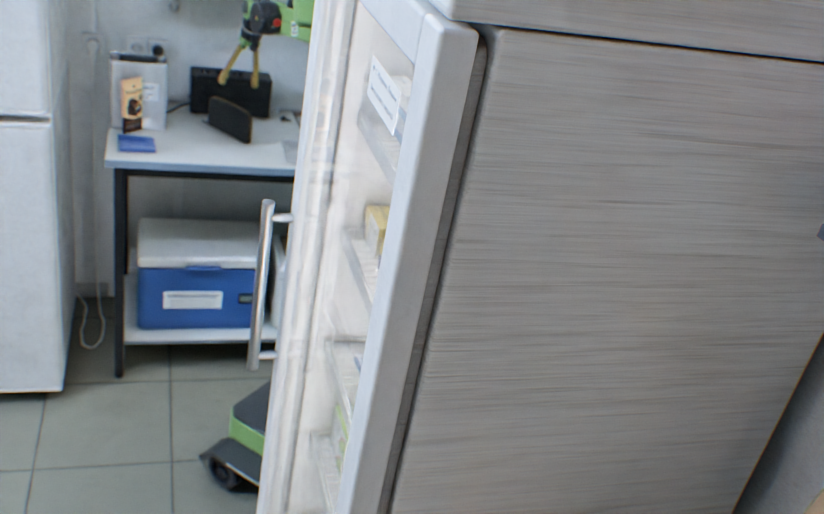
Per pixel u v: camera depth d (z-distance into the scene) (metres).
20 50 2.099
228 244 2.901
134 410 2.706
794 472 1.164
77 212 3.041
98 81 2.820
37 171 2.270
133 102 2.559
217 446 2.435
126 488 2.412
